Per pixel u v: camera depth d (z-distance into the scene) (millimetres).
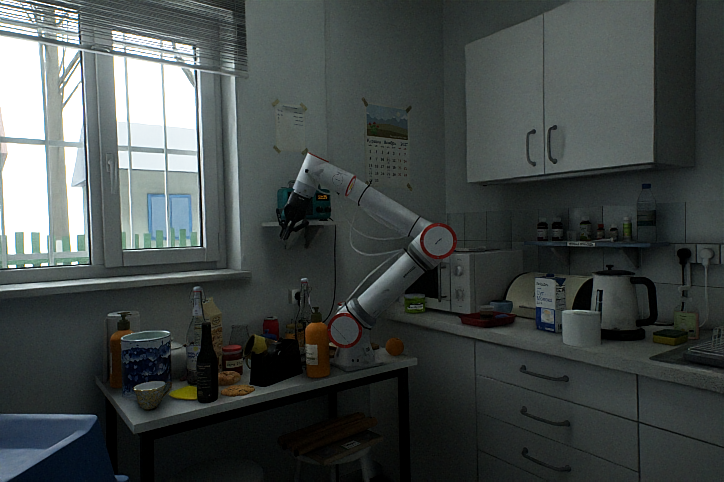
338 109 2422
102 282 1792
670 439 1413
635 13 1711
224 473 1697
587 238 2114
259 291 2189
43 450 1046
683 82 1790
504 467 1870
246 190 2151
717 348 1450
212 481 1647
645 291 2002
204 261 2179
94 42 1944
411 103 2693
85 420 1118
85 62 1935
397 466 2369
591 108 1838
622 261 2068
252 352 1655
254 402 1546
